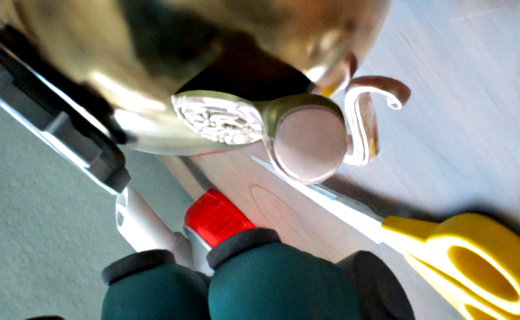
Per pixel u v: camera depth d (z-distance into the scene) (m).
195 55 0.161
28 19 0.163
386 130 0.311
